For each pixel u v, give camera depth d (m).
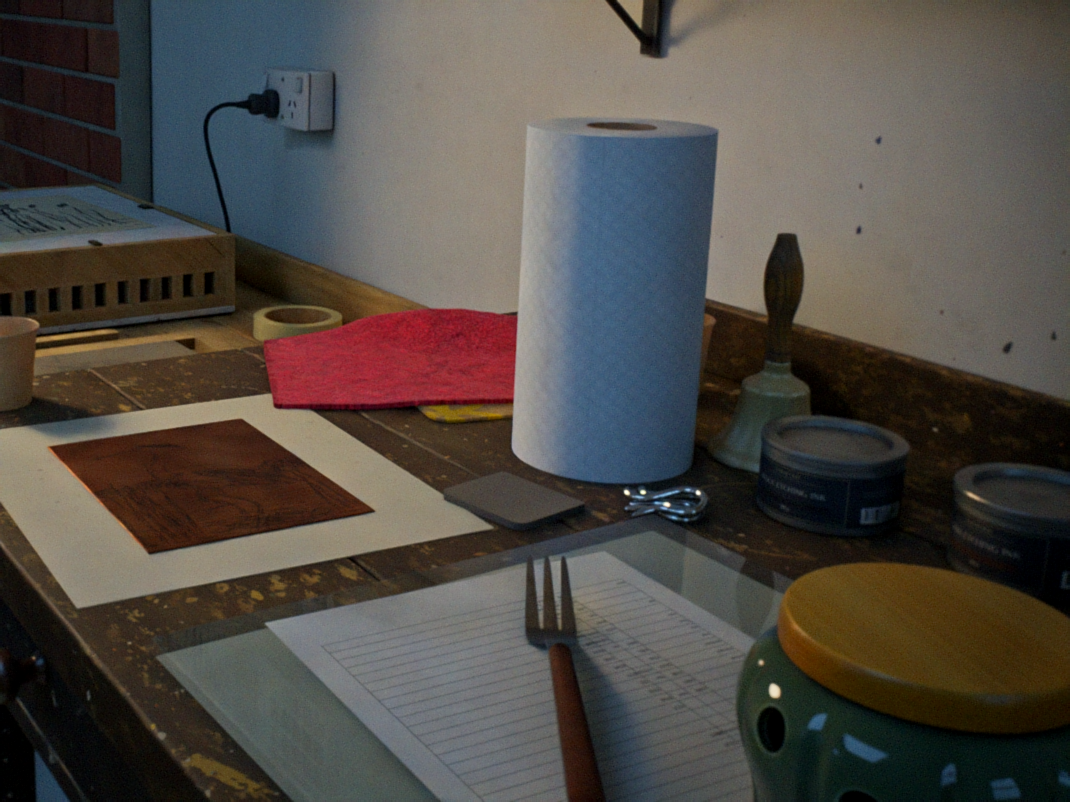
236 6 1.948
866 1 1.030
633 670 0.639
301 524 0.829
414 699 0.611
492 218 1.466
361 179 1.695
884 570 0.509
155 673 0.654
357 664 0.642
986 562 0.753
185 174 2.162
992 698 0.421
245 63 1.941
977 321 0.974
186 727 0.608
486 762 0.563
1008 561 0.744
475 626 0.681
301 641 0.663
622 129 0.892
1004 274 0.952
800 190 1.101
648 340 0.884
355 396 1.070
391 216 1.642
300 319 1.688
